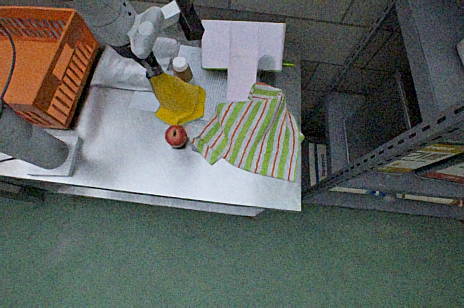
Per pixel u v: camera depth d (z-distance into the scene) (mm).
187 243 1435
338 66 994
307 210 1541
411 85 713
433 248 1484
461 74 517
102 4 315
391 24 778
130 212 1487
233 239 1456
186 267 1386
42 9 694
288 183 687
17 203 1473
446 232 1525
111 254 1392
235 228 1481
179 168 689
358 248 1466
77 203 1492
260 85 753
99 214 1473
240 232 1473
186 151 709
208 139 709
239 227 1484
